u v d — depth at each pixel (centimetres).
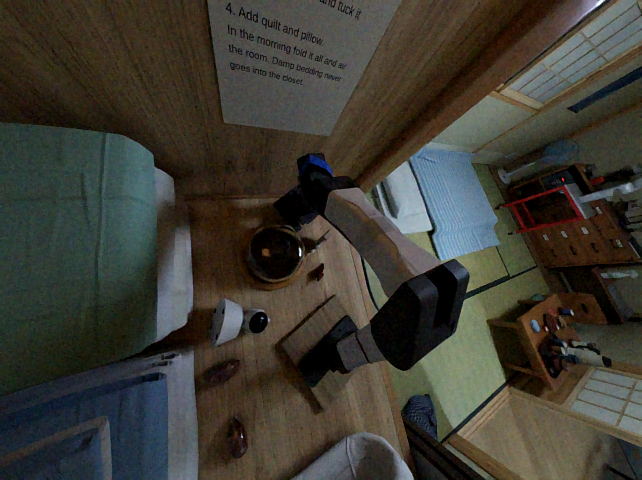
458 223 203.8
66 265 20.2
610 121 239.7
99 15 18.0
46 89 22.6
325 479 40.3
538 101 186.1
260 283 51.5
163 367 29.9
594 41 136.2
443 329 22.1
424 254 22.0
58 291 19.5
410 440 56.3
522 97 174.0
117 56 21.1
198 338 44.1
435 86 34.2
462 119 183.8
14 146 21.4
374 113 37.3
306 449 45.4
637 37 140.7
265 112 31.8
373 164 54.9
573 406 149.0
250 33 21.6
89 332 19.6
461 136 212.8
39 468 18.2
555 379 157.6
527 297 236.8
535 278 258.3
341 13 21.6
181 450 31.7
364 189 68.1
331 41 24.0
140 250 23.9
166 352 39.0
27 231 19.9
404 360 20.3
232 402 42.9
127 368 32.5
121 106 26.2
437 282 21.7
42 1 16.6
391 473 38.6
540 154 273.8
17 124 22.1
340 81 29.4
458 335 174.8
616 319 245.4
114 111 26.7
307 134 38.9
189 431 35.8
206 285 47.9
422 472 53.4
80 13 17.7
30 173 21.3
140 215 25.1
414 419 127.7
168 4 18.3
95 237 21.7
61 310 19.2
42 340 18.1
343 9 21.3
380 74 29.8
